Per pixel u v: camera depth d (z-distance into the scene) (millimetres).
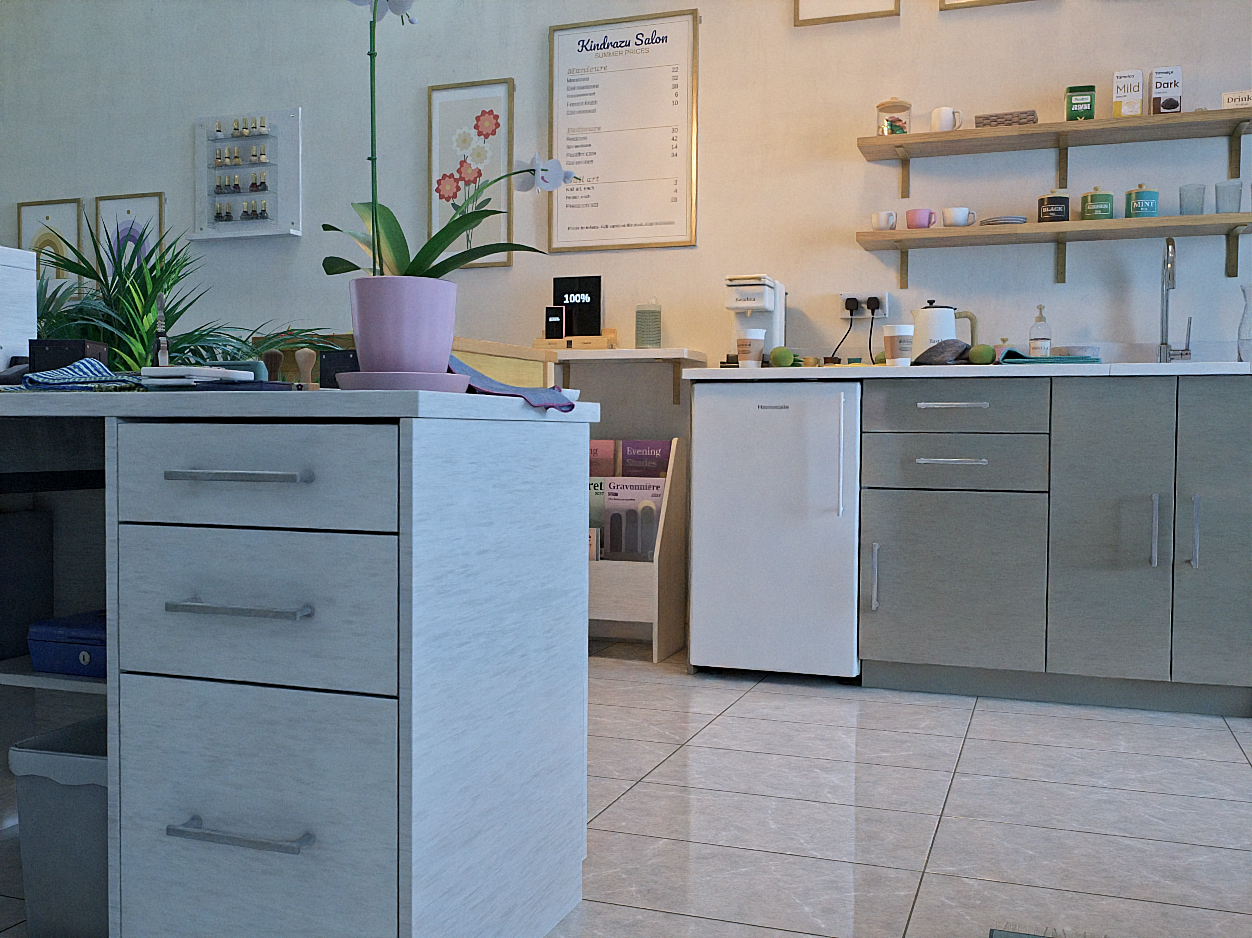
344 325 4397
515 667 1571
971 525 3173
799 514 3326
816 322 3796
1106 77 3483
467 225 1458
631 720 2947
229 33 4535
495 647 1514
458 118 4198
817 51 3770
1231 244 3378
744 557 3383
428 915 1363
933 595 3212
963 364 3223
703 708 3082
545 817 1673
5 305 2129
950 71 3633
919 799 2326
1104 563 3062
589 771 2501
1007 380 3133
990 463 3154
